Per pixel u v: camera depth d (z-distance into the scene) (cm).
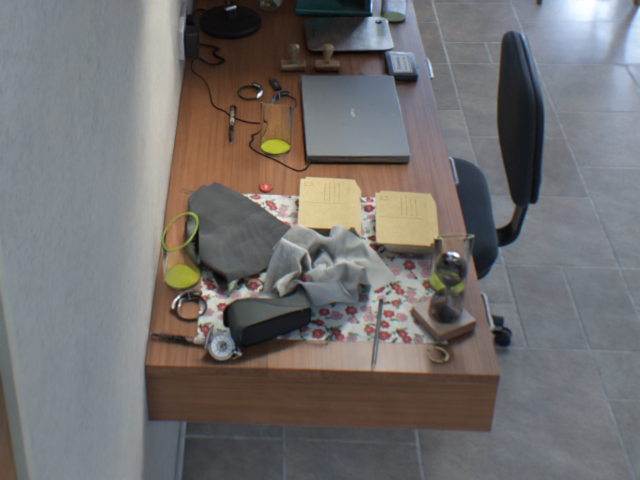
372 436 272.0
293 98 259.4
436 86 408.9
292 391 190.5
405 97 259.5
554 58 424.1
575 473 262.1
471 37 439.6
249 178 233.8
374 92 257.5
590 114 390.7
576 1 463.3
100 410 139.3
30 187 96.4
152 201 200.0
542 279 318.6
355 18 289.7
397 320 196.8
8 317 68.4
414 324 195.8
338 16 293.4
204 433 273.9
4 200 86.9
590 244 331.3
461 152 372.8
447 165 236.2
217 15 292.4
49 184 104.8
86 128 126.0
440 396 189.0
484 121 388.4
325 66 269.1
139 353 181.8
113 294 149.8
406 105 256.6
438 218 221.0
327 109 251.8
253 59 276.3
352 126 245.7
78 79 120.3
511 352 294.8
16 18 90.4
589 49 429.3
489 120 388.9
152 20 197.2
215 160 239.7
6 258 87.8
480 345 191.4
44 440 104.1
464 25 448.1
